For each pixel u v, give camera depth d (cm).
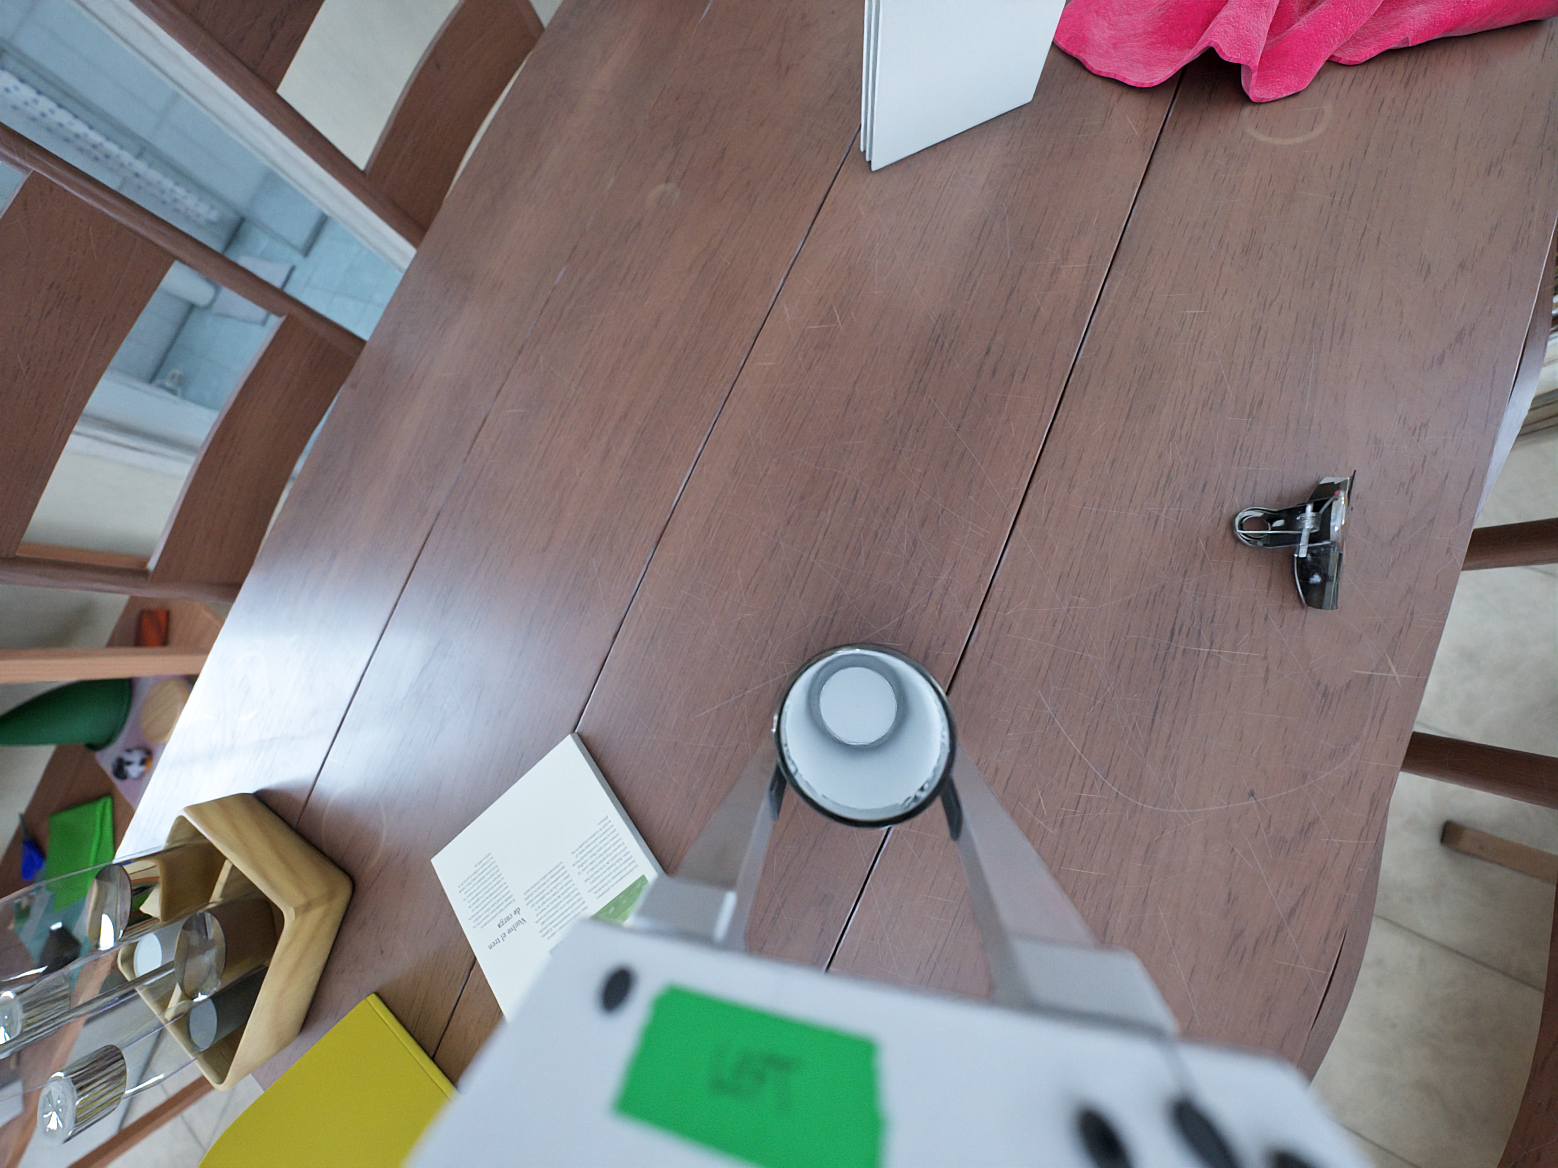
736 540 21.8
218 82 76.3
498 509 25.6
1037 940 6.5
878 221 23.1
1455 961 62.9
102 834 76.8
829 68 25.8
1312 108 18.9
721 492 22.4
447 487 26.9
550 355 26.8
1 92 124.1
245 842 23.1
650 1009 5.2
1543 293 25.1
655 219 26.8
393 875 23.2
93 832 76.1
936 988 16.7
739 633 20.9
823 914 18.1
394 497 27.9
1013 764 17.4
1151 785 16.2
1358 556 15.8
